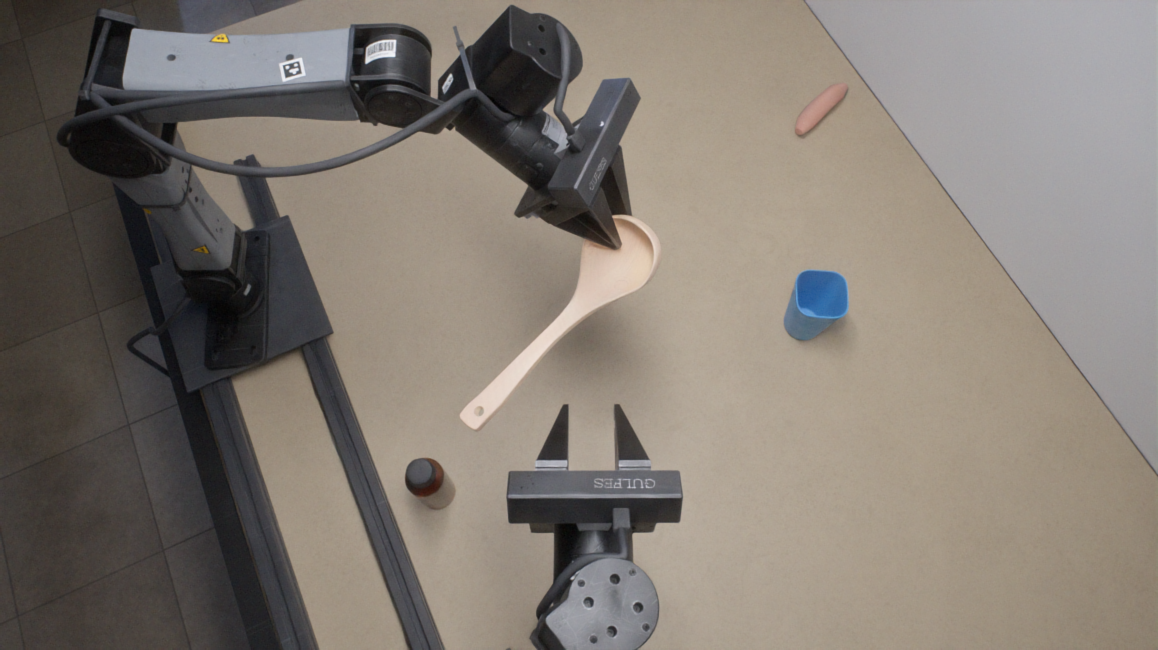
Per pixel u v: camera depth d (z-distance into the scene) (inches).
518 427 40.05
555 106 24.95
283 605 35.93
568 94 47.68
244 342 39.75
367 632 36.44
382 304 42.53
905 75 44.48
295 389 40.75
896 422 40.22
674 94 47.71
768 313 42.43
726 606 36.92
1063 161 36.81
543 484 22.37
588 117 26.98
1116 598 37.12
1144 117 32.18
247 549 37.90
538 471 22.76
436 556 37.70
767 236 44.15
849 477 39.18
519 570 37.48
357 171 45.62
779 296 42.80
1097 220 36.39
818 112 46.05
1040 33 35.13
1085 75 33.90
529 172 28.07
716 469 39.30
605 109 26.80
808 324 39.28
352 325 42.08
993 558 37.77
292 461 39.37
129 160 26.95
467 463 39.36
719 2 50.37
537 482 22.43
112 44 25.23
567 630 19.82
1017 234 41.46
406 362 41.32
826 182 45.47
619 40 49.21
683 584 37.28
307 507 38.53
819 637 36.44
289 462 39.35
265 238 41.93
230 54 24.94
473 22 49.70
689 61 48.63
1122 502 38.77
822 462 39.45
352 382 40.90
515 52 24.00
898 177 45.61
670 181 45.45
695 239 44.07
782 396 40.71
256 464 38.85
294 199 44.92
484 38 25.33
